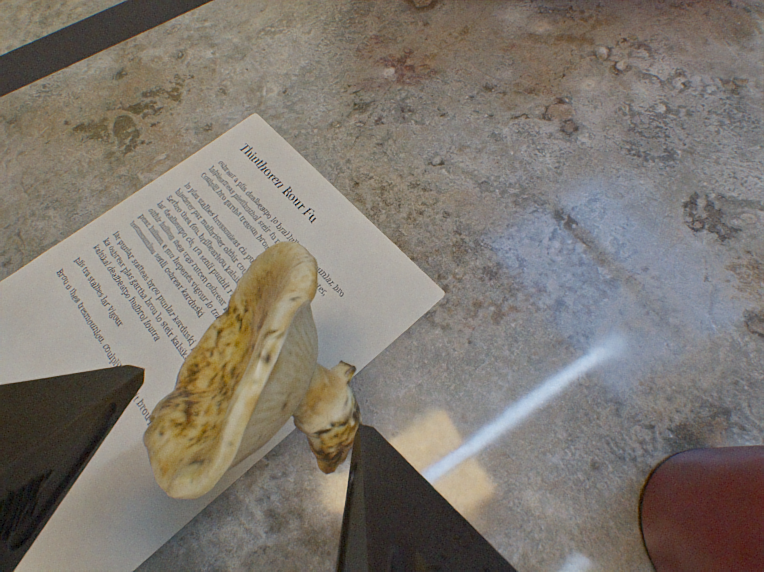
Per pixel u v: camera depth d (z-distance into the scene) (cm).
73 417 7.8
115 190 21.6
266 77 24.1
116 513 15.5
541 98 22.1
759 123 20.5
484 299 17.9
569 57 23.1
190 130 22.9
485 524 14.6
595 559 14.0
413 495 8.7
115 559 14.9
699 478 12.1
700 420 15.4
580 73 22.6
